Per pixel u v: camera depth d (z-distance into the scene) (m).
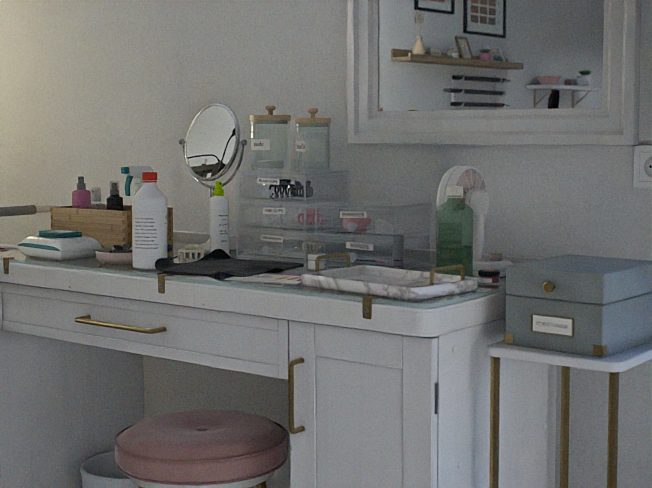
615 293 1.740
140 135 2.925
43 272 2.325
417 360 1.778
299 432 1.944
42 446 2.589
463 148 2.325
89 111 3.042
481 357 1.881
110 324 2.177
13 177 3.275
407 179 2.418
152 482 2.074
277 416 2.709
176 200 2.863
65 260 2.346
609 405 1.707
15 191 3.275
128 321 2.204
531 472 2.050
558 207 2.202
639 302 1.805
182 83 2.814
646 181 2.076
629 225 2.114
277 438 2.176
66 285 2.282
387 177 2.450
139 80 2.910
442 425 1.795
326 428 1.911
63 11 3.074
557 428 2.244
